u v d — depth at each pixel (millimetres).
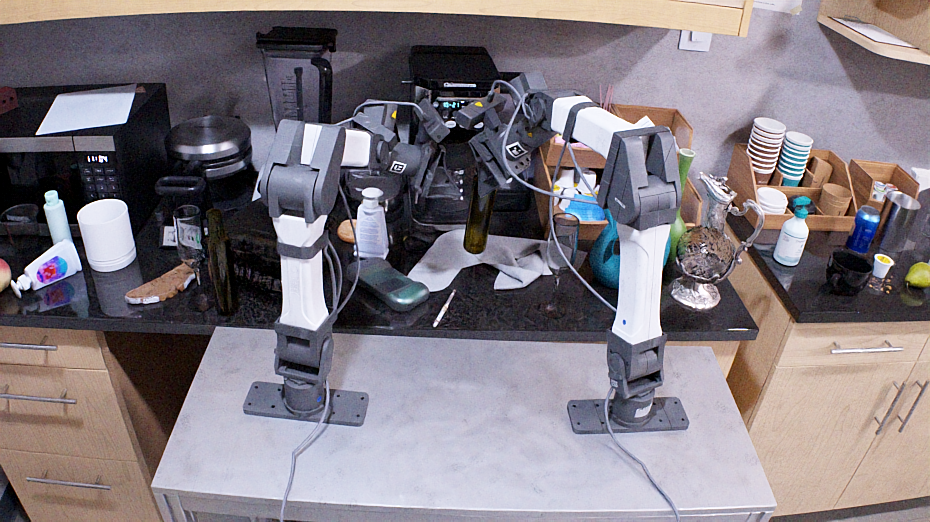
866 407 1702
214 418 1074
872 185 1819
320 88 1496
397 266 1537
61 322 1311
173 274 1438
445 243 1621
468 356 1244
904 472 1891
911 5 1542
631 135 948
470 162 1627
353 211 1704
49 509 1688
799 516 2065
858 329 1544
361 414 1094
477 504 970
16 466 1589
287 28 1592
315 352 1032
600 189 1000
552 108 1105
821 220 1783
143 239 1571
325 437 1060
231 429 1058
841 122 1892
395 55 1741
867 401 1689
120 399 1465
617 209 982
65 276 1419
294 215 949
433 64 1532
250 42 1697
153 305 1363
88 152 1424
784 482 1849
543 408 1143
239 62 1724
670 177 969
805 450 1777
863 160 1927
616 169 966
